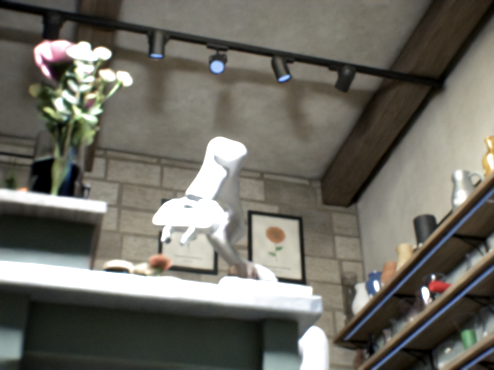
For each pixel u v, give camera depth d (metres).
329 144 4.808
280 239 4.787
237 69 4.205
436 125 4.113
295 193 5.043
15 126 4.620
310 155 4.908
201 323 1.419
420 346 3.684
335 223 4.992
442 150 4.003
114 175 4.741
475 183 3.486
